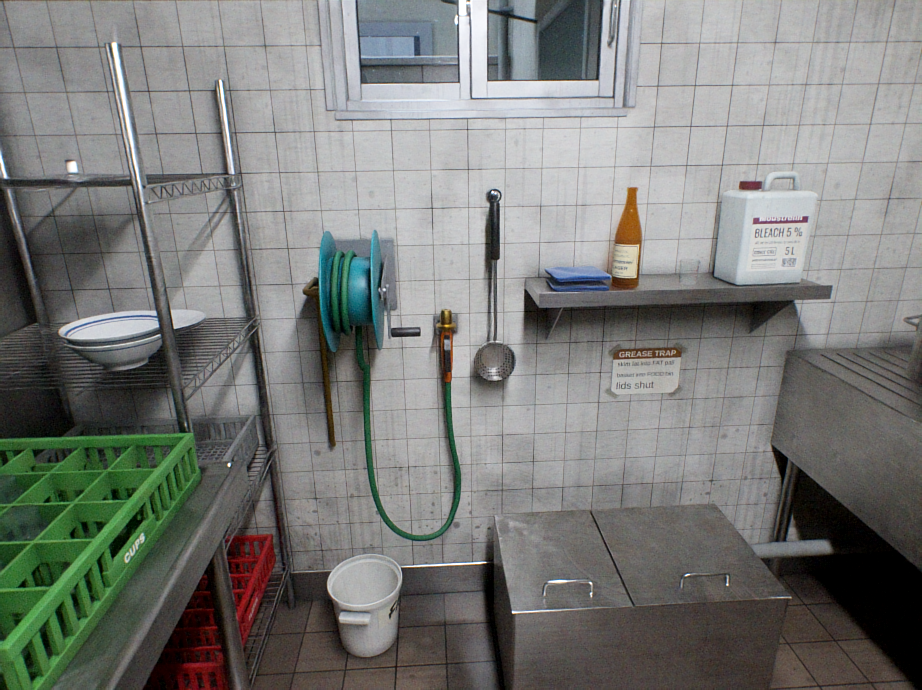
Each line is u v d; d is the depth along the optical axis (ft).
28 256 5.005
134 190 3.284
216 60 4.699
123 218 5.055
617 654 4.810
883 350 5.771
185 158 4.926
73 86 4.701
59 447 3.523
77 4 4.518
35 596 2.365
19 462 3.414
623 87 5.026
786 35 4.884
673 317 5.648
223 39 4.654
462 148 5.028
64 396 5.431
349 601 6.099
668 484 6.271
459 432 5.921
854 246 5.520
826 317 5.742
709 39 4.860
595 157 5.117
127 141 3.196
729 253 5.050
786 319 5.724
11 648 2.039
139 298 5.289
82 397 5.565
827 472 5.276
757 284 4.993
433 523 6.259
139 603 2.660
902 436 4.415
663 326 5.673
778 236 4.858
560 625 4.674
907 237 5.522
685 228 5.370
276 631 6.067
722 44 4.878
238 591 5.390
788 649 5.754
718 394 5.951
